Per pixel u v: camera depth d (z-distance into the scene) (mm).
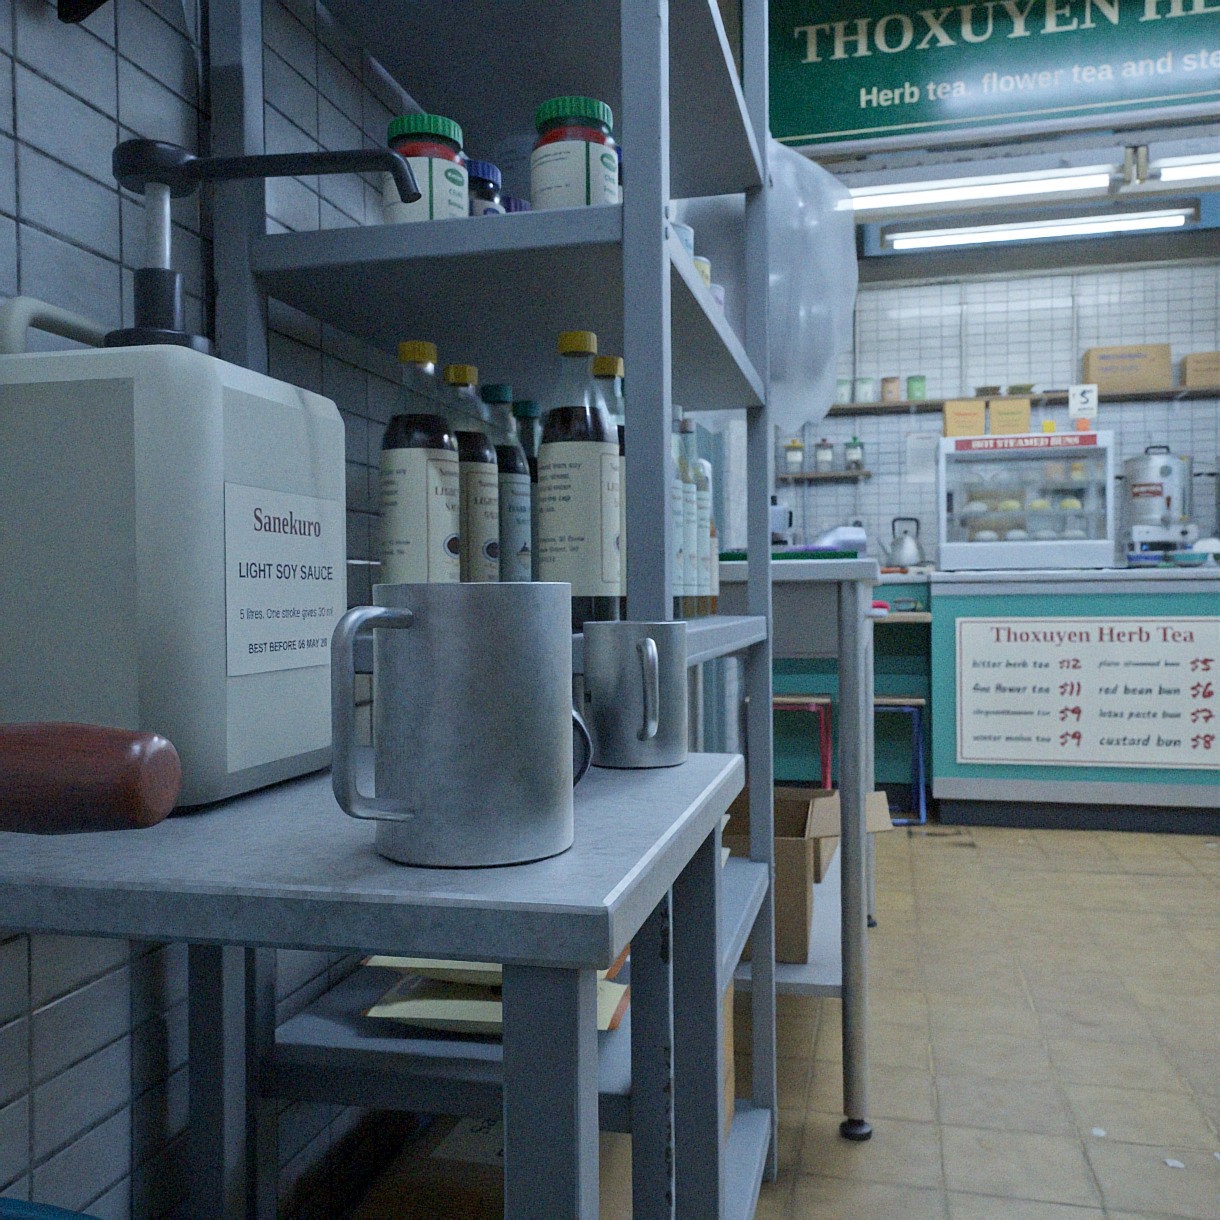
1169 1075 1942
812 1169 1631
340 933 434
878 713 4339
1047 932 2754
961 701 3979
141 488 571
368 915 431
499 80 1255
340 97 1165
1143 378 5202
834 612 1892
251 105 925
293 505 662
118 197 826
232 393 602
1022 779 3942
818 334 1617
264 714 631
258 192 934
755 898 1438
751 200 1587
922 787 4072
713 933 764
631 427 844
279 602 646
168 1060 876
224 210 920
